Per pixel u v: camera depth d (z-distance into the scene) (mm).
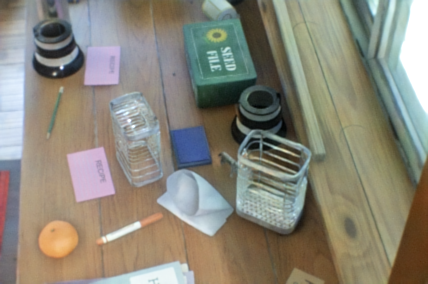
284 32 1698
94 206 1510
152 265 1419
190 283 1382
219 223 1471
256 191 1513
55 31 1782
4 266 1756
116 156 1596
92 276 1404
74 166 1575
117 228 1475
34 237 1462
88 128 1649
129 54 1807
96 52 1808
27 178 1557
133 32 1860
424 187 855
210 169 1572
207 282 1395
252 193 1510
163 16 1900
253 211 1448
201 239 1457
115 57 1796
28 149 1609
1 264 1759
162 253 1437
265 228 1475
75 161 1584
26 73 1763
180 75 1759
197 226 1466
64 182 1550
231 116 1672
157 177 1547
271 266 1418
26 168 1575
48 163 1584
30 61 1790
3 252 1781
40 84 1739
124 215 1495
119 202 1516
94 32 1860
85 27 1872
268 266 1418
